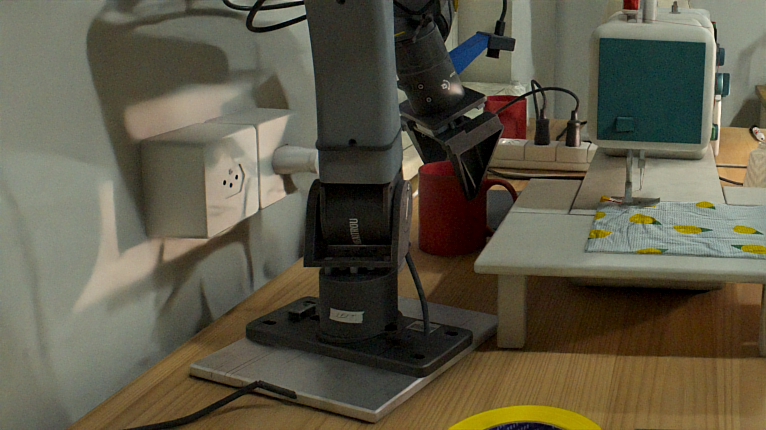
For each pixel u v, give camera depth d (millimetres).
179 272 734
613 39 809
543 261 702
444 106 912
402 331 705
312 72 976
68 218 597
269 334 693
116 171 646
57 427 596
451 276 888
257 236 867
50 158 578
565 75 2798
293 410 611
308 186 980
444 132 902
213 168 691
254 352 676
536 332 761
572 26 2771
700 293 874
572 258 713
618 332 770
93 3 612
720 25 2769
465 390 652
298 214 958
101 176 629
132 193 666
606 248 739
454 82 919
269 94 878
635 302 842
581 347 736
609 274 699
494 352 718
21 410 562
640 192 939
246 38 827
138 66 666
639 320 799
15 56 543
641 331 774
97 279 630
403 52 874
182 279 739
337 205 674
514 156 1369
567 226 801
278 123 798
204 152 676
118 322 656
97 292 631
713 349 744
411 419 607
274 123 790
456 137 890
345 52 642
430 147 990
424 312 705
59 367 595
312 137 985
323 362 665
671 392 664
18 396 559
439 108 911
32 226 564
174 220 683
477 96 927
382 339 686
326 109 655
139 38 665
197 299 763
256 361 661
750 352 742
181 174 677
